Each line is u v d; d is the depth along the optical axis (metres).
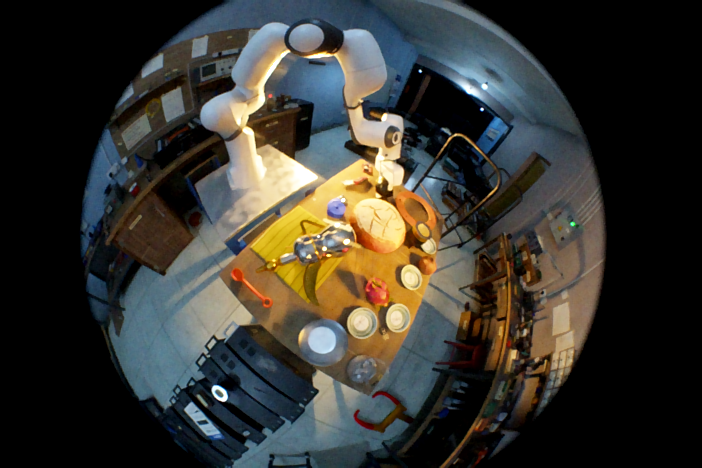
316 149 2.258
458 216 2.340
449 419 0.508
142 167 0.375
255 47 0.119
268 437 0.433
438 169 3.134
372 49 0.162
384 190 0.663
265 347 0.606
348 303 0.456
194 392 0.274
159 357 0.414
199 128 0.620
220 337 0.831
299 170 0.657
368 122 0.438
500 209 2.694
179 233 0.898
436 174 2.928
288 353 0.786
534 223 1.103
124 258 0.439
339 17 0.621
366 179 0.743
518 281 0.841
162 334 0.567
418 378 0.978
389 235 0.515
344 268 0.510
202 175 1.327
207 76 0.410
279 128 1.259
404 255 0.592
